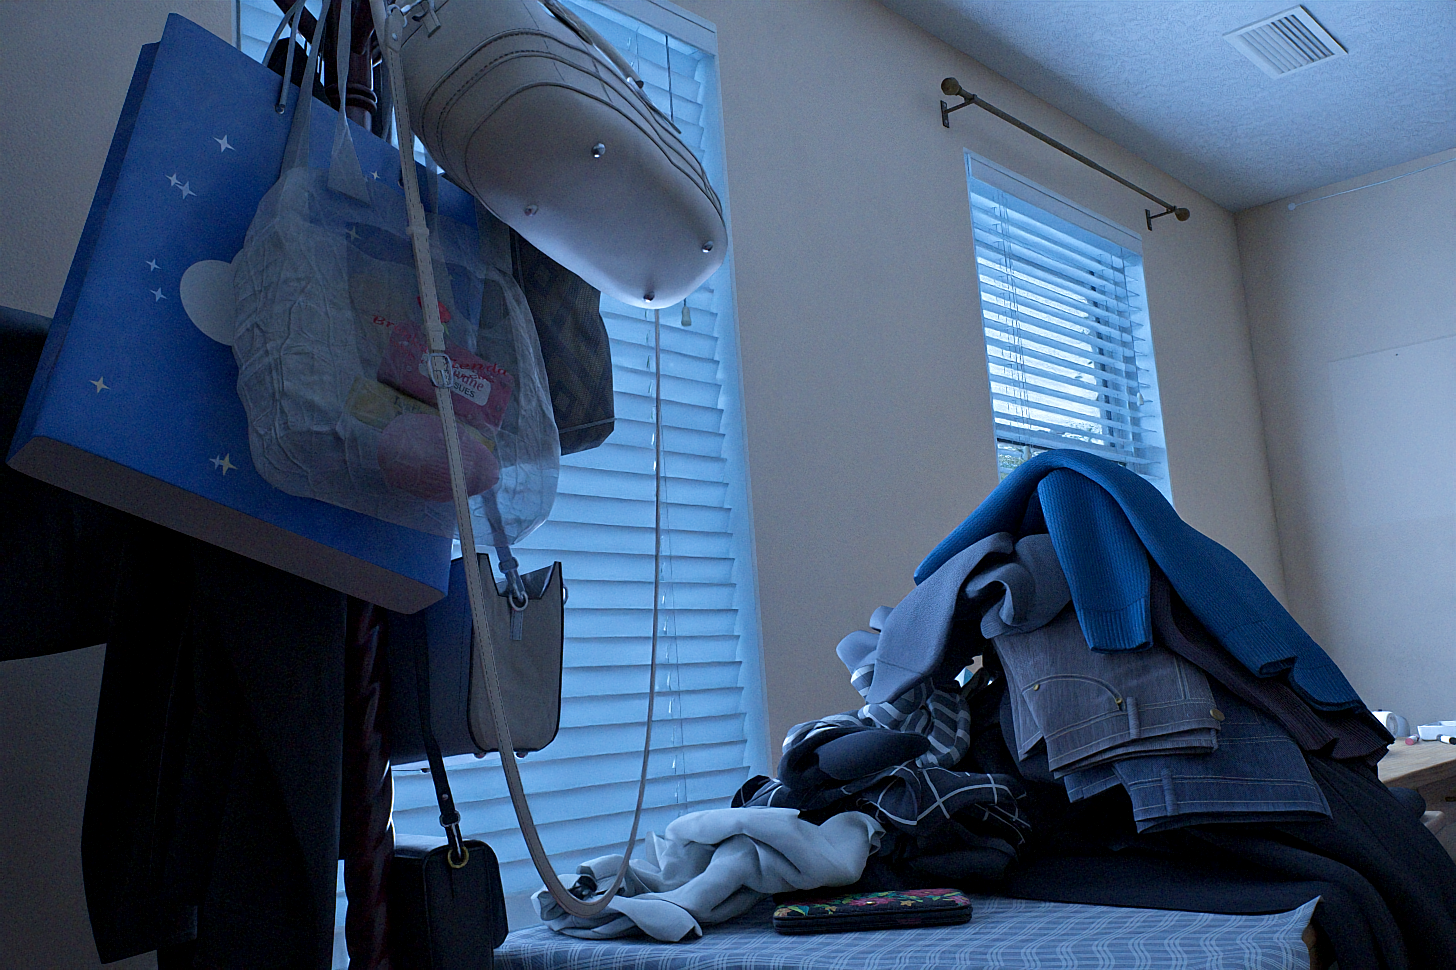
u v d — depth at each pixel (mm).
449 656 1136
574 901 984
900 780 1461
